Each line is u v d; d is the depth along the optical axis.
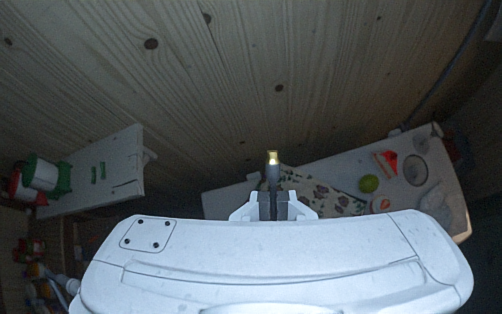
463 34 0.313
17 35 0.170
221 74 0.423
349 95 0.587
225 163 0.889
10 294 0.416
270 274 0.075
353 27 0.342
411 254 0.065
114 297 0.063
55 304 0.471
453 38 0.339
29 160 0.368
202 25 0.303
